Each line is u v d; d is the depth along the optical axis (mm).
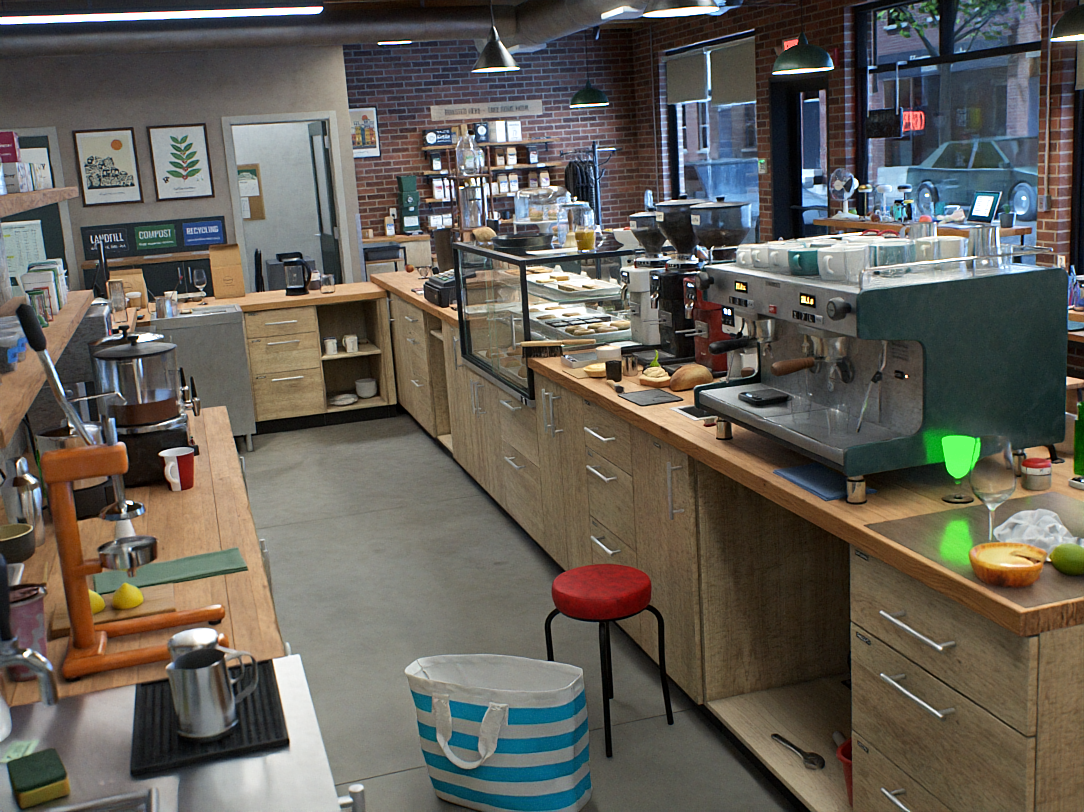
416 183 13282
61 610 2249
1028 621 1971
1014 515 2303
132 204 10573
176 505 2966
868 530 2409
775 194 10962
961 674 2180
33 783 1583
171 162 10586
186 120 10575
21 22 7864
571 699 3061
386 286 7737
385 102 13014
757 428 2907
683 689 3554
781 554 3422
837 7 9542
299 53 10754
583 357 4413
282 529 5726
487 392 5486
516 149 13549
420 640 4309
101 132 10369
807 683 3513
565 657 4083
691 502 3325
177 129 10549
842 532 2489
